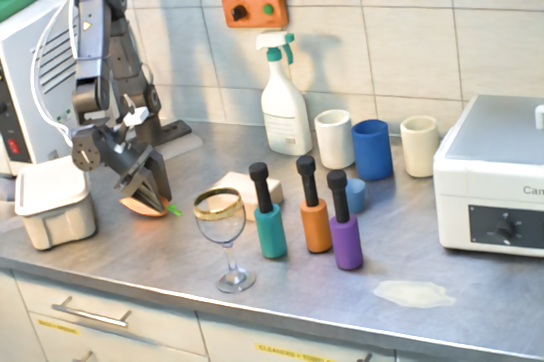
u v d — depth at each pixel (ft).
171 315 5.398
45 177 5.986
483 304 4.460
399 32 5.858
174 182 6.257
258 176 4.955
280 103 6.102
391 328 4.443
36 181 5.959
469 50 5.671
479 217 4.678
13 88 6.132
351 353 4.804
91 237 5.793
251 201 5.529
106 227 5.874
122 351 5.867
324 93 6.404
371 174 5.732
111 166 5.680
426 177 5.684
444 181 4.675
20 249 5.822
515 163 4.493
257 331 5.084
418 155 5.601
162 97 7.186
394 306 4.595
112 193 6.285
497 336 4.222
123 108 6.559
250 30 6.437
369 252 5.071
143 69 7.133
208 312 5.001
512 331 4.230
